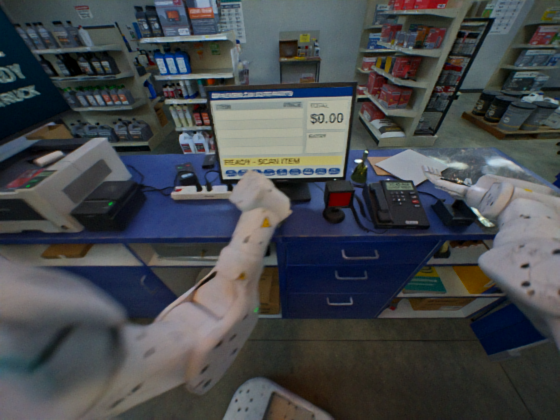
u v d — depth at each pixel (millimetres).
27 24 2295
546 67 4321
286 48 4523
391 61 2895
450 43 2294
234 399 873
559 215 340
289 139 731
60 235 757
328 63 4742
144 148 3326
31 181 642
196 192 865
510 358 1155
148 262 884
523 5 4005
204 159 1090
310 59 4302
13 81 721
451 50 2627
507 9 4047
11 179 713
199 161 1117
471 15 2287
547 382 1147
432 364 1229
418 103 2815
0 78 687
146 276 951
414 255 800
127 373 209
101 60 2524
